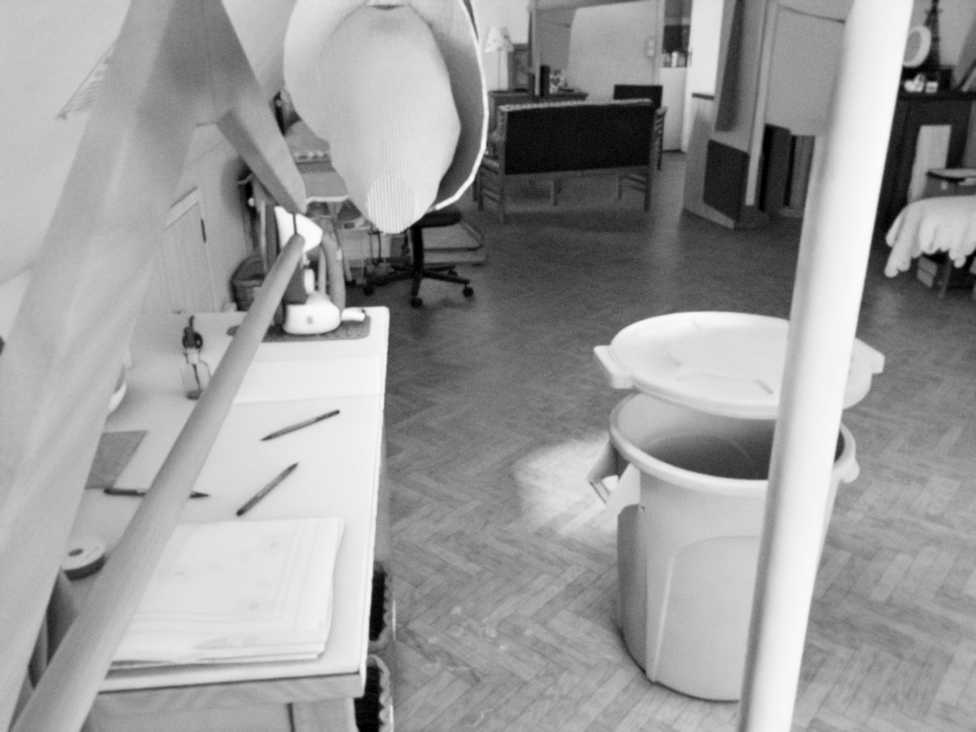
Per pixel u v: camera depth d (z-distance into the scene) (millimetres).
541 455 2860
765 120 167
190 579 875
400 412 3186
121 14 940
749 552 1638
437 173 133
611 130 6167
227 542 946
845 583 2202
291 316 1614
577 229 5981
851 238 320
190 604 839
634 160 6355
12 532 139
